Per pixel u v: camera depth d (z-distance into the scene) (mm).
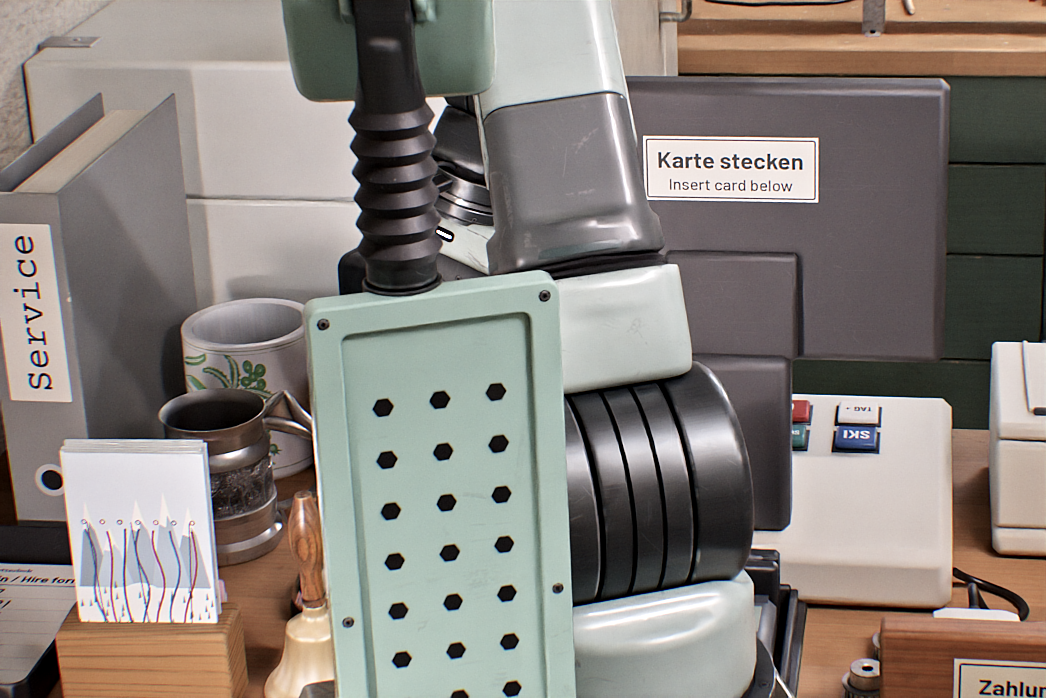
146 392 1908
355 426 942
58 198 1706
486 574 983
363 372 934
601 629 1068
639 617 1074
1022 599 1682
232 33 2112
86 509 1543
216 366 1894
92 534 1549
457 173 1471
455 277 1486
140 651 1557
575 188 1086
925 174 1602
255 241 2070
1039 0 3758
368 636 978
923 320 1643
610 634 1066
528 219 1081
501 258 1087
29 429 1783
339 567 959
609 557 1054
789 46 3529
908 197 1610
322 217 2051
